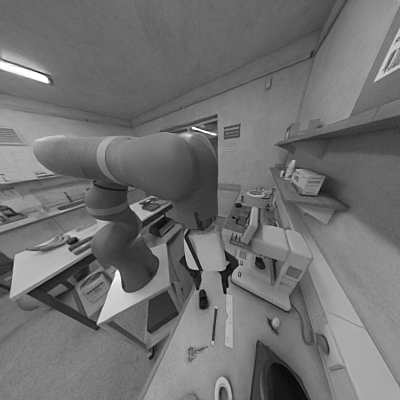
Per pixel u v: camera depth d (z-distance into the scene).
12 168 1.549
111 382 0.765
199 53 1.126
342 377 0.273
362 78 0.468
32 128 1.641
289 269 0.388
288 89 1.235
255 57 1.237
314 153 0.685
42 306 1.131
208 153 0.160
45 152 0.228
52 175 1.803
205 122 1.981
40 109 1.678
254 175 1.830
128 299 0.557
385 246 0.305
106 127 2.412
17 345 0.965
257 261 0.431
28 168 1.657
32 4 0.688
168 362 0.362
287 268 0.392
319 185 0.504
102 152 0.212
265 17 0.868
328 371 0.313
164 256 0.781
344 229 0.442
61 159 0.231
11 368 0.855
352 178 0.442
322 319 0.363
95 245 0.437
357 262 0.373
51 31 0.833
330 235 0.512
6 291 1.396
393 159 0.317
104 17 0.781
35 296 0.675
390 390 0.238
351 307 0.361
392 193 0.307
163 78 1.435
